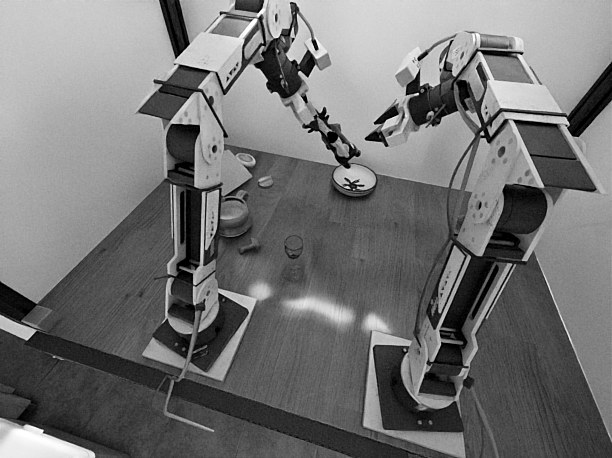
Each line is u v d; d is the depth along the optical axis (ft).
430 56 2.301
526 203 0.931
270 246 2.441
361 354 1.849
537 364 1.867
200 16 2.526
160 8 2.442
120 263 2.235
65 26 1.757
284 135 3.228
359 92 2.658
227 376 1.714
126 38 2.187
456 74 1.325
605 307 1.799
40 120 1.737
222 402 1.627
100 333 1.850
